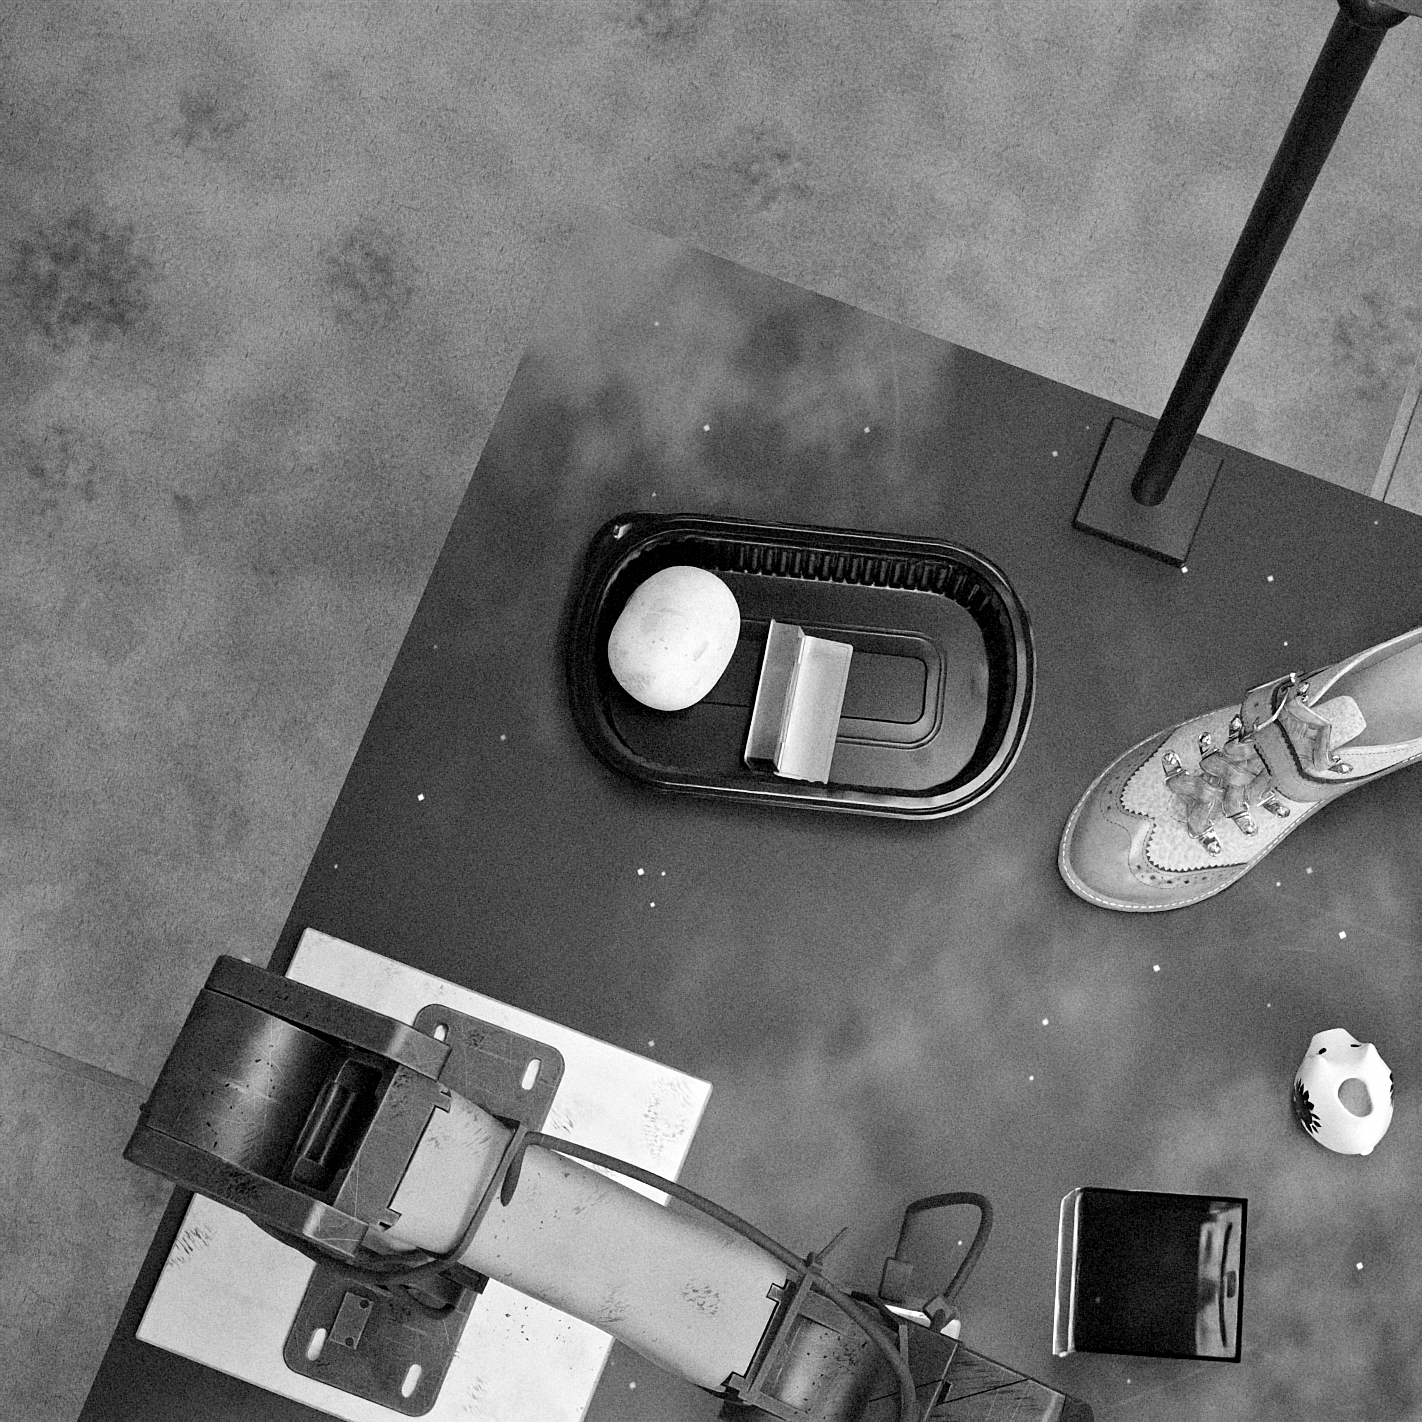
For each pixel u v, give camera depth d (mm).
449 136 2701
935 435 1898
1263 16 2725
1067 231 2690
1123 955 1844
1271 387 2667
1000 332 2674
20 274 2677
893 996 1839
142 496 2644
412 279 2678
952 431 1898
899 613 1878
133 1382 1798
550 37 2717
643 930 1845
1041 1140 1826
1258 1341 1807
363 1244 1640
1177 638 1877
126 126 2700
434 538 2640
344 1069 1418
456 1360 1786
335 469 2649
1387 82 2715
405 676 1870
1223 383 2668
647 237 1918
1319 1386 1803
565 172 2696
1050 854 1854
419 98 2706
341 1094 1425
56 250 2681
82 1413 1795
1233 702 1871
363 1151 1374
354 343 2668
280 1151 1421
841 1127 1826
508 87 2709
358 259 2681
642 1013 1837
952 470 1894
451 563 1882
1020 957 1844
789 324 1909
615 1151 1807
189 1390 1798
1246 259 1507
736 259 2683
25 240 2682
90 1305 2529
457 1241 1399
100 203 2688
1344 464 2656
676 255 1916
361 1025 1386
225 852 2593
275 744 2609
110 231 2684
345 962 1825
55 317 2670
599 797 1858
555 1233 1418
